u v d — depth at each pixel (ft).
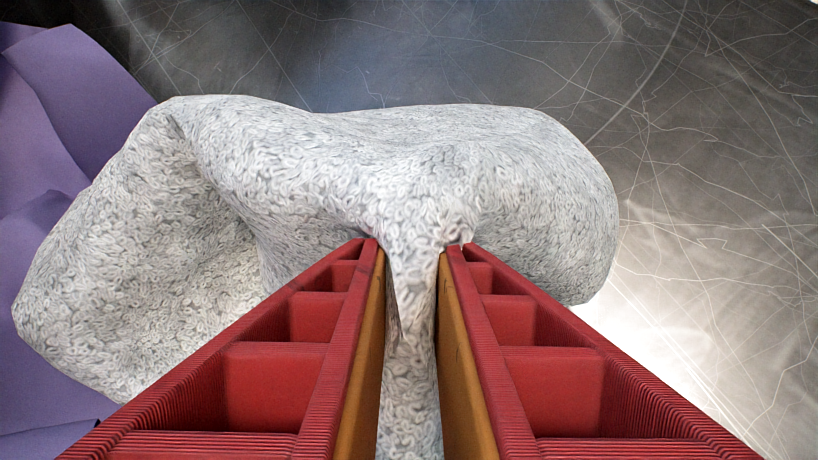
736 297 0.578
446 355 0.232
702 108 0.651
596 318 0.584
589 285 0.497
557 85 0.677
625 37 0.691
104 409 0.545
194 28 0.753
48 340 0.475
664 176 0.628
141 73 0.736
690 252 0.597
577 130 0.655
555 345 0.198
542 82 0.680
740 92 0.653
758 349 0.560
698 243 0.600
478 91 0.683
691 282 0.587
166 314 0.519
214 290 0.545
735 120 0.642
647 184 0.626
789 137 0.630
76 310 0.469
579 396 0.167
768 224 0.600
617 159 0.639
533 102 0.672
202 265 0.523
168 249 0.485
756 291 0.578
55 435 0.435
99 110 0.582
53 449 0.422
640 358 0.567
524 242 0.390
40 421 0.531
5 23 0.625
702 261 0.593
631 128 0.650
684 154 0.634
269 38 0.736
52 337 0.473
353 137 0.383
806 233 0.593
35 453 0.419
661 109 0.655
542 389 0.166
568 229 0.422
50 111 0.567
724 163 0.627
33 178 0.676
